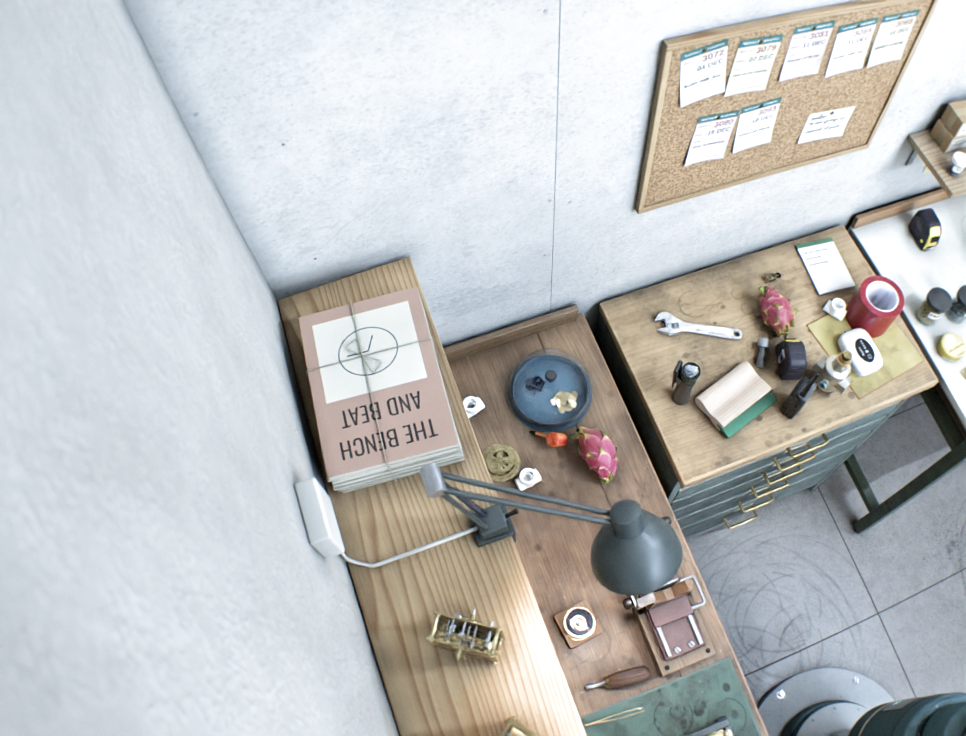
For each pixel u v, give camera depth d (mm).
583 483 1710
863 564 2476
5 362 346
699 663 1536
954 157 1584
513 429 1769
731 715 1486
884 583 2445
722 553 2520
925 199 1959
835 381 1680
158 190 767
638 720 1492
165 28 876
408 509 1252
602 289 1848
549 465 1730
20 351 365
